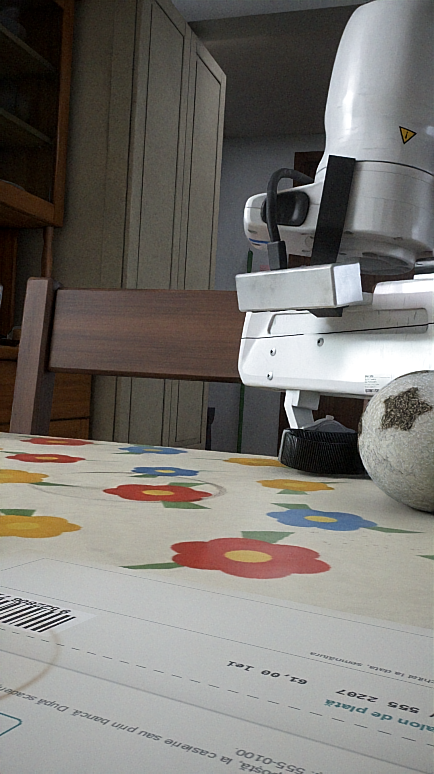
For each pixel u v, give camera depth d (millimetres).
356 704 135
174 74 2408
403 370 453
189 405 2728
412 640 171
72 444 594
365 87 484
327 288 437
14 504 322
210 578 221
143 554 246
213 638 165
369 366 475
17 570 211
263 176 4088
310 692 139
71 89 2214
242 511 336
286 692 139
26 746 114
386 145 477
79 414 2100
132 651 155
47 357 739
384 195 473
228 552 256
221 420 4164
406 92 476
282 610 188
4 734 117
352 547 275
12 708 126
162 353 702
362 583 226
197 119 2631
